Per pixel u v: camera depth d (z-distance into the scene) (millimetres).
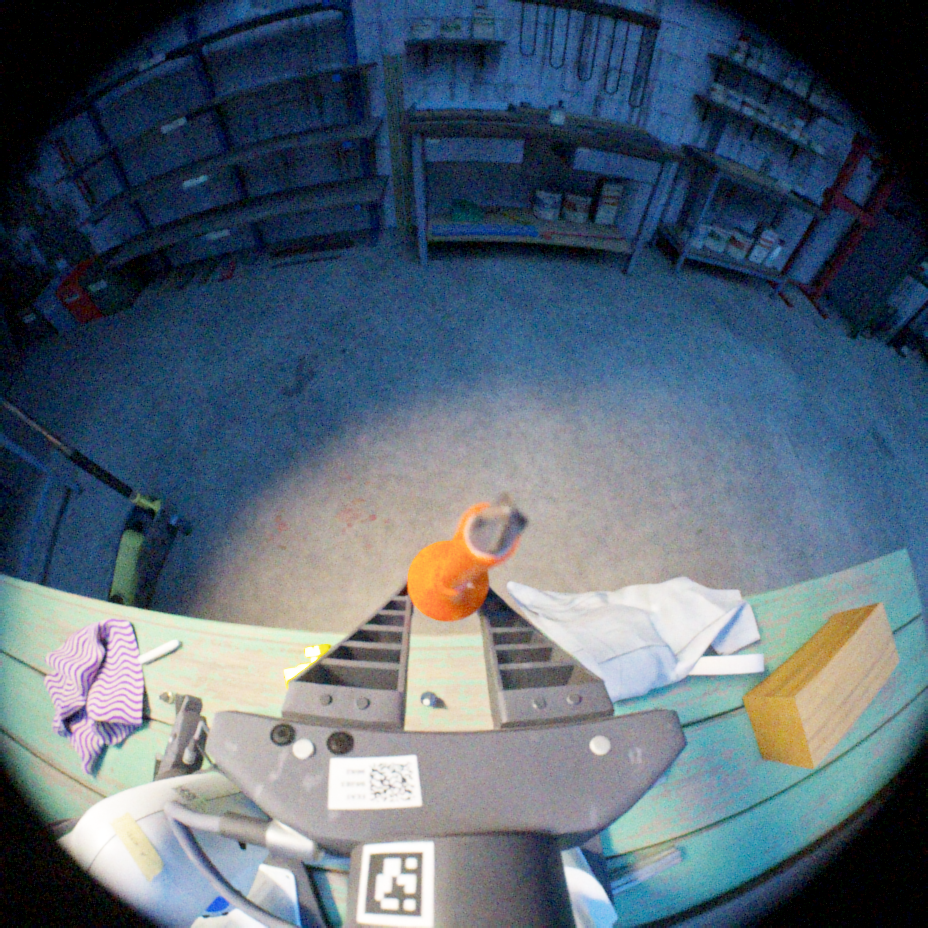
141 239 1741
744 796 284
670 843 270
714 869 237
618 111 1444
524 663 120
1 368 1748
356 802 64
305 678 108
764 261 1921
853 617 326
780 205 1694
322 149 1673
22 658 327
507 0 905
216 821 59
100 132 1048
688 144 1490
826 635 342
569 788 70
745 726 332
